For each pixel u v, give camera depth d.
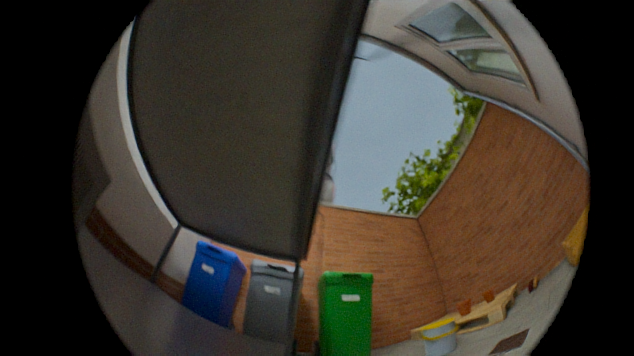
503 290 0.574
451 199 1.954
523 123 0.570
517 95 0.423
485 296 0.656
